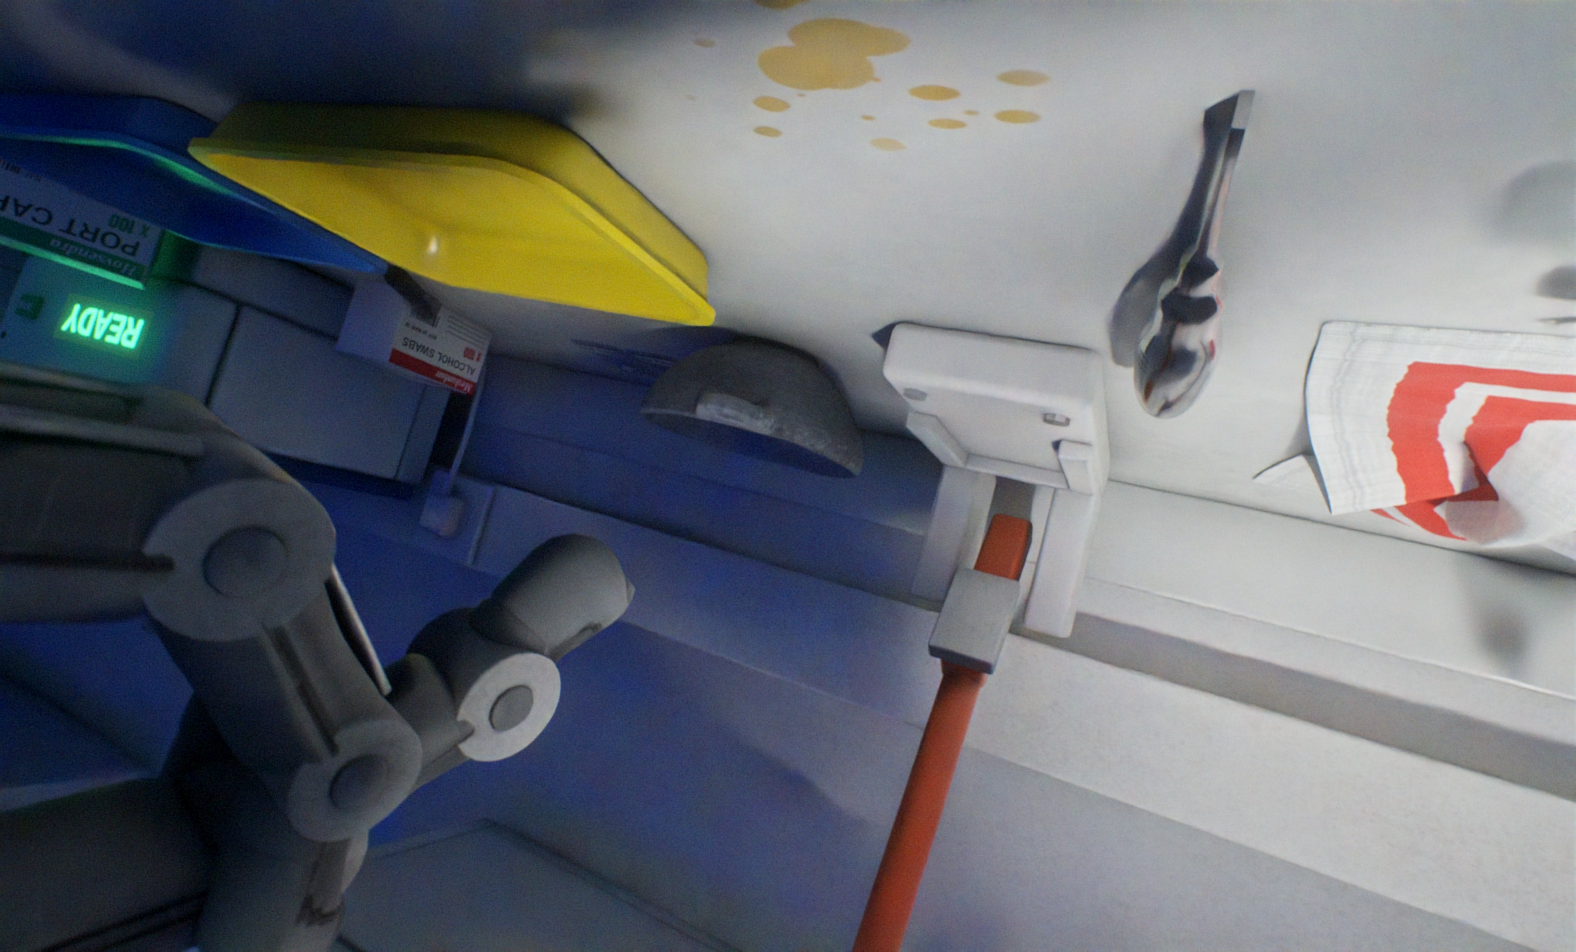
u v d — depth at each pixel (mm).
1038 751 605
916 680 649
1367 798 526
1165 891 600
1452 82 162
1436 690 563
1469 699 556
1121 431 498
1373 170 195
